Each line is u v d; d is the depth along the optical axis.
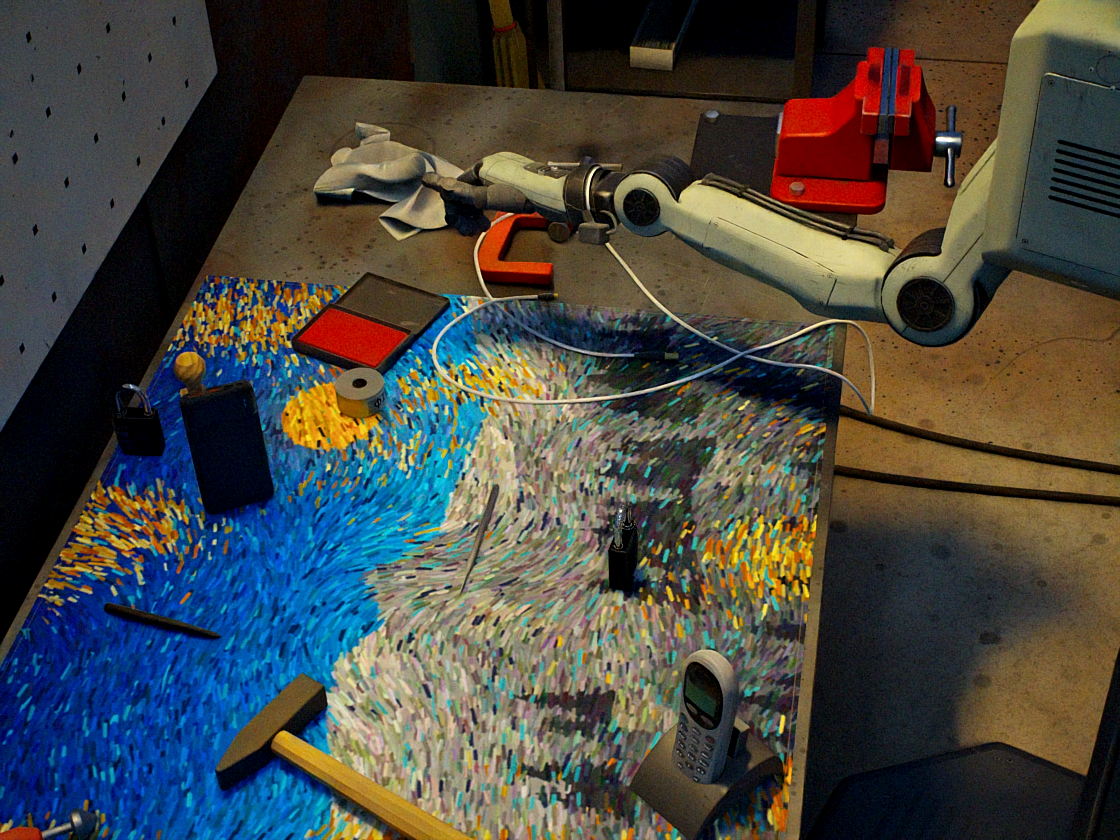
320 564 1.668
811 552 1.658
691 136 2.186
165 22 1.879
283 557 1.677
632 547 1.620
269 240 2.056
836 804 2.175
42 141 1.623
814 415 1.798
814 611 1.605
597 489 1.730
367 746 1.508
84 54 1.693
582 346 1.892
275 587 1.649
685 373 1.854
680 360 1.870
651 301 1.947
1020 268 1.411
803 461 1.749
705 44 3.662
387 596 1.635
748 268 1.691
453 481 1.746
